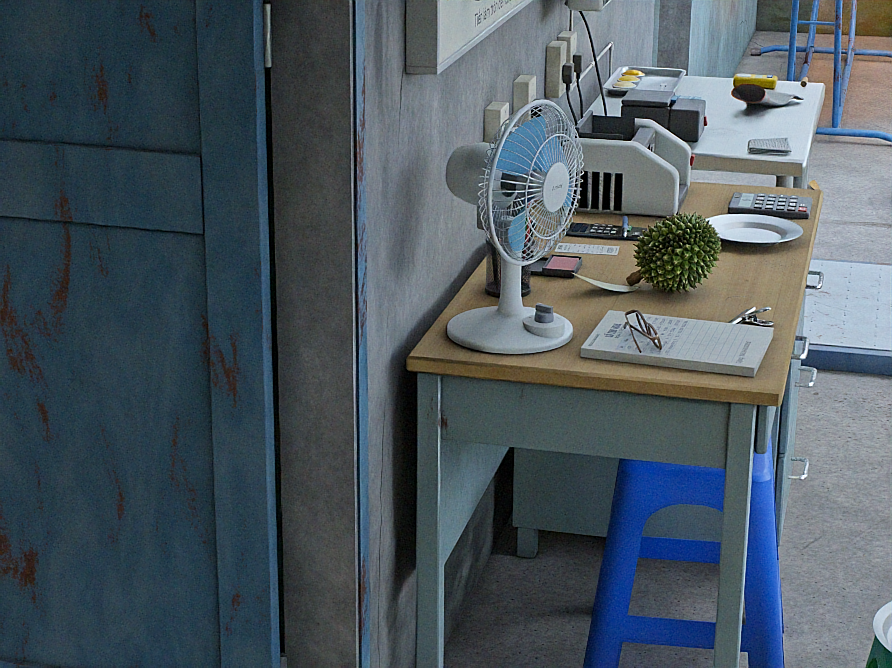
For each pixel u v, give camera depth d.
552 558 3.922
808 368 3.892
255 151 2.628
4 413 2.911
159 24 2.620
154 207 2.703
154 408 2.829
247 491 2.816
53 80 2.696
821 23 7.243
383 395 2.939
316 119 2.637
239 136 2.628
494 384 2.934
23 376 2.878
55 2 2.655
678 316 3.129
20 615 3.031
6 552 2.998
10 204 2.770
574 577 3.838
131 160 2.689
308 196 2.679
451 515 3.249
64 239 2.777
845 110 8.138
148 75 2.650
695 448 2.884
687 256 3.166
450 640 3.581
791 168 3.984
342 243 2.690
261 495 2.811
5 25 2.689
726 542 2.915
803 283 3.317
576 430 2.924
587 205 3.734
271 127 2.766
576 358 2.929
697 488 3.255
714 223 3.613
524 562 3.903
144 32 2.630
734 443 2.857
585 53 4.571
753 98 4.441
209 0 2.573
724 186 3.952
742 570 2.924
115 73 2.664
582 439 2.927
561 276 3.330
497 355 2.940
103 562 2.950
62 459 2.908
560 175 2.909
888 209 6.585
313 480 2.831
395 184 2.897
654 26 6.884
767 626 3.291
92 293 2.794
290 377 2.783
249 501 2.821
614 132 3.883
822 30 9.954
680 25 6.859
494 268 3.206
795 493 4.247
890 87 8.618
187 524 2.881
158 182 2.688
